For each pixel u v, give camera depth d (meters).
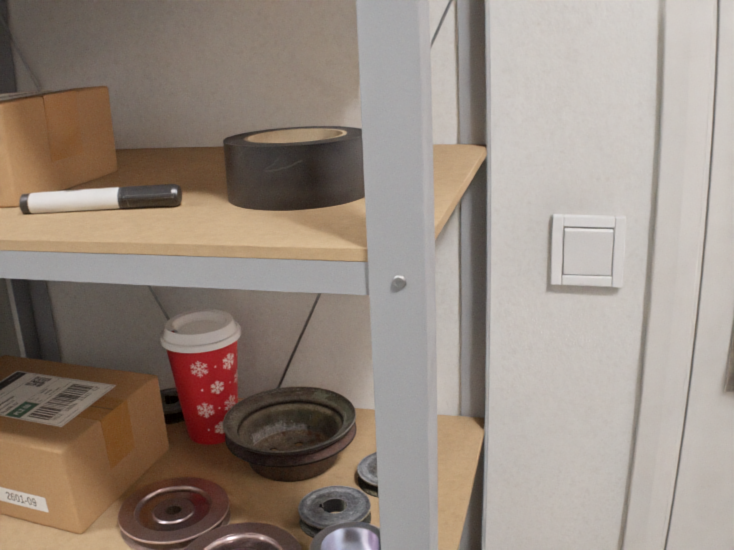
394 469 0.492
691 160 0.769
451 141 0.840
